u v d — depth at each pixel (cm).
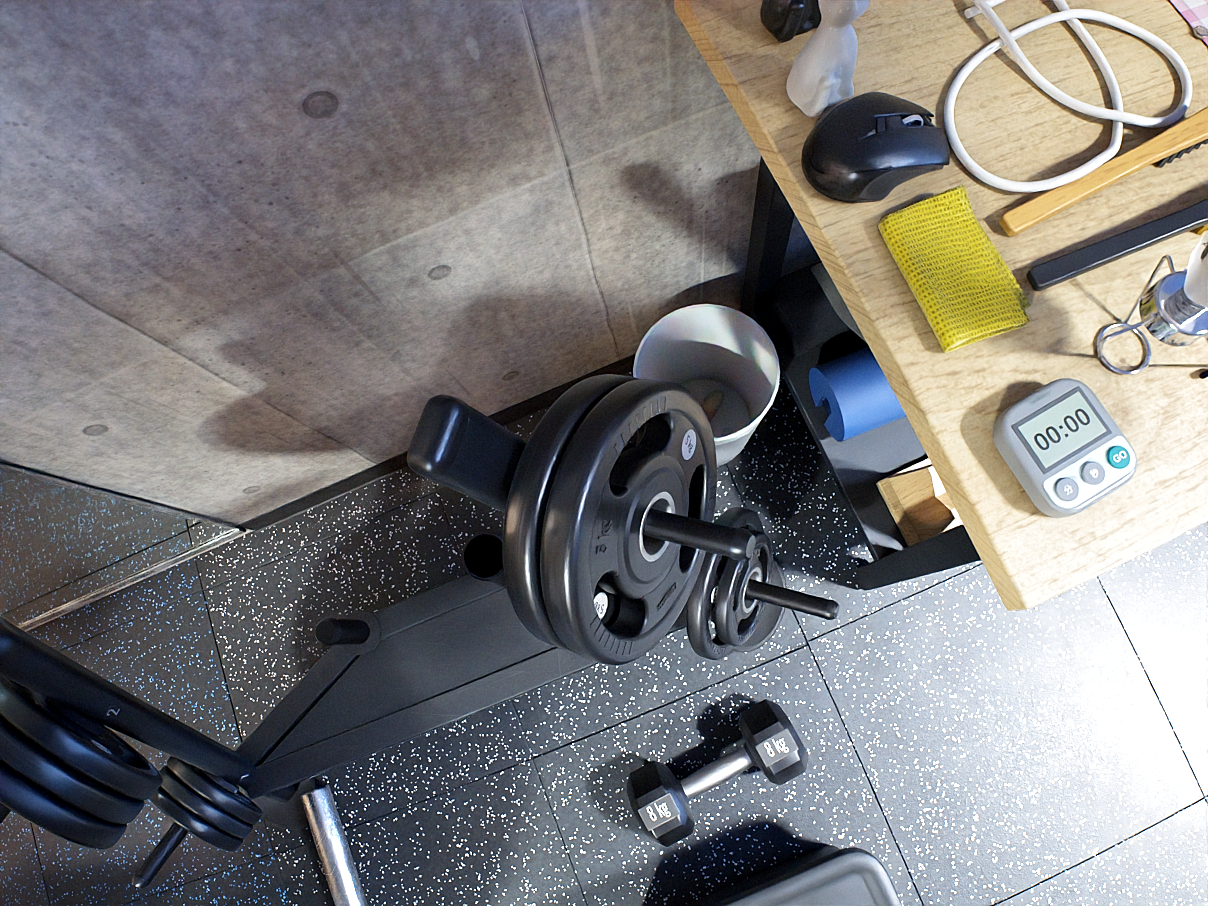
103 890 121.0
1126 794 106.6
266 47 48.5
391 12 50.0
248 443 101.9
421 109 59.6
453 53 55.5
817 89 48.4
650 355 111.7
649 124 72.6
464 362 105.6
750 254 102.8
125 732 72.8
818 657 117.6
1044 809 107.8
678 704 118.3
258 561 132.5
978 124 49.4
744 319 105.9
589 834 115.0
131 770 64.8
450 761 120.2
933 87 50.5
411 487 132.5
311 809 114.8
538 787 117.6
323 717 105.8
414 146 63.2
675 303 114.7
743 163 85.5
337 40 50.4
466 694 103.9
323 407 101.1
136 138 50.6
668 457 64.7
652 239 94.0
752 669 118.3
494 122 64.3
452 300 89.1
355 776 121.3
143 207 56.8
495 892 114.4
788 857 110.8
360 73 53.8
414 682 105.6
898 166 46.1
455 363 104.7
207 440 96.3
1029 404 42.3
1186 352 43.9
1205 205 43.6
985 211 47.8
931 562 82.4
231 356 81.1
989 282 45.2
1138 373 44.0
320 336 84.8
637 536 61.8
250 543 133.6
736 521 94.7
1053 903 104.2
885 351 46.9
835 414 101.8
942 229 46.5
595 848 114.4
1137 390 43.7
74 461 87.1
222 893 118.8
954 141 48.6
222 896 118.7
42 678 58.6
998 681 113.3
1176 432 42.8
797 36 52.8
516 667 104.1
